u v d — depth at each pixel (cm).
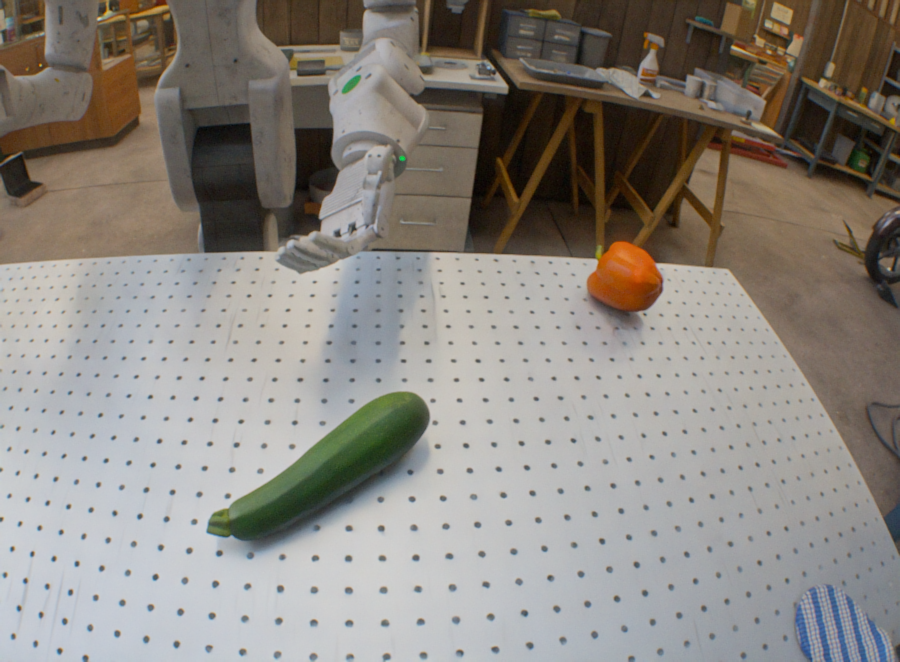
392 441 37.8
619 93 158.0
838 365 176.9
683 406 48.3
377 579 33.6
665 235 238.7
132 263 58.3
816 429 46.8
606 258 56.3
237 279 57.3
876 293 232.6
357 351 50.4
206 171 70.8
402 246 194.3
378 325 53.7
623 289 55.2
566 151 229.4
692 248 232.7
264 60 61.3
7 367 43.0
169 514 35.0
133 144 281.8
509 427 45.0
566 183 241.8
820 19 313.1
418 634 30.7
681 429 46.0
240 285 56.5
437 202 181.7
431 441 43.2
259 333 51.0
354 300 56.1
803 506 39.2
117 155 268.6
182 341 49.0
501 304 57.8
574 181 227.4
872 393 165.2
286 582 32.5
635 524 38.2
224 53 58.5
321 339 51.2
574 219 238.4
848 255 264.5
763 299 206.9
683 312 60.3
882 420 153.4
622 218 246.0
